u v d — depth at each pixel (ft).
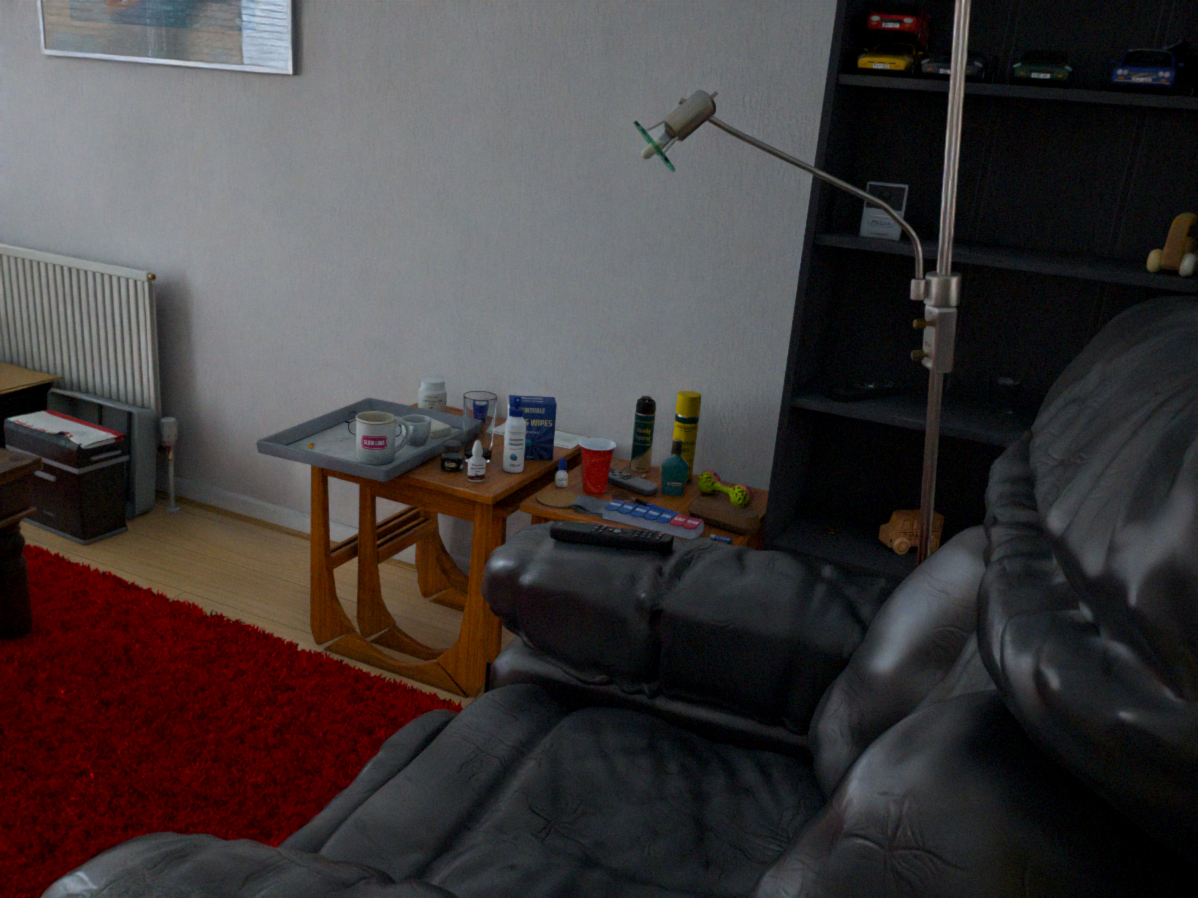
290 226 9.309
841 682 4.081
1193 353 2.498
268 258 9.507
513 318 8.581
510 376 8.735
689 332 7.960
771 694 4.631
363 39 8.514
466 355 8.867
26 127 10.384
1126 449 2.286
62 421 9.775
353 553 8.211
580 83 7.825
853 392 6.812
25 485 7.647
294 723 7.043
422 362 9.077
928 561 3.867
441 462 7.423
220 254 9.736
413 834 3.876
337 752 6.752
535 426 7.724
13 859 5.664
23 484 7.628
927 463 5.664
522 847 3.883
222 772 6.486
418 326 8.999
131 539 9.778
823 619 4.559
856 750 3.954
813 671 4.534
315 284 9.355
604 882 3.810
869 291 7.259
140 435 10.019
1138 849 2.455
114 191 10.101
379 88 8.567
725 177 7.541
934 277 5.261
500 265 8.507
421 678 7.800
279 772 6.542
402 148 8.619
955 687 3.326
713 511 7.057
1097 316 6.691
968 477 7.294
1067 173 6.560
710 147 7.532
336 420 8.150
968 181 6.813
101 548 9.548
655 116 7.646
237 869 2.886
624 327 8.179
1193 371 2.372
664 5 7.414
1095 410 2.802
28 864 5.645
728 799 4.272
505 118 8.157
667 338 8.049
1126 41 6.251
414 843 3.834
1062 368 6.859
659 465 8.355
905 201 6.410
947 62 5.952
